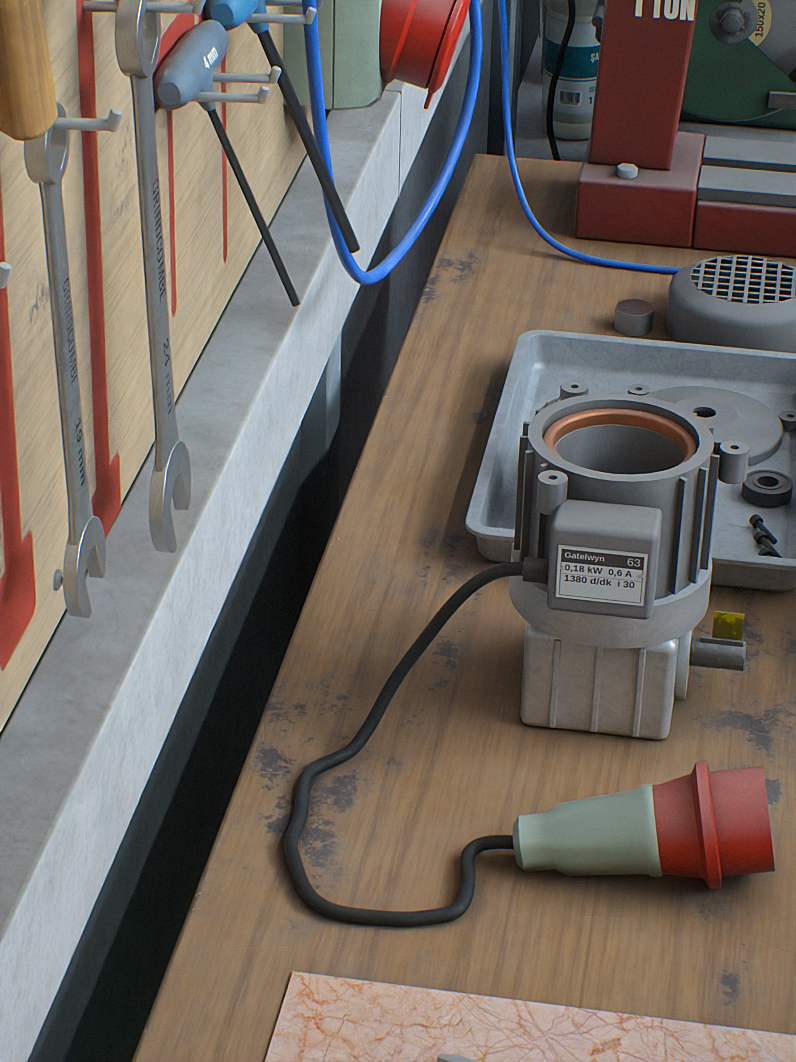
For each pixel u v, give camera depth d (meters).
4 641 1.094
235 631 1.819
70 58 1.103
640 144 2.145
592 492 1.447
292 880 1.408
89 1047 1.505
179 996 1.323
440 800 1.474
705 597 1.513
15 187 1.043
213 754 1.786
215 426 1.427
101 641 1.236
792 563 1.654
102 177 1.176
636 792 1.402
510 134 2.141
